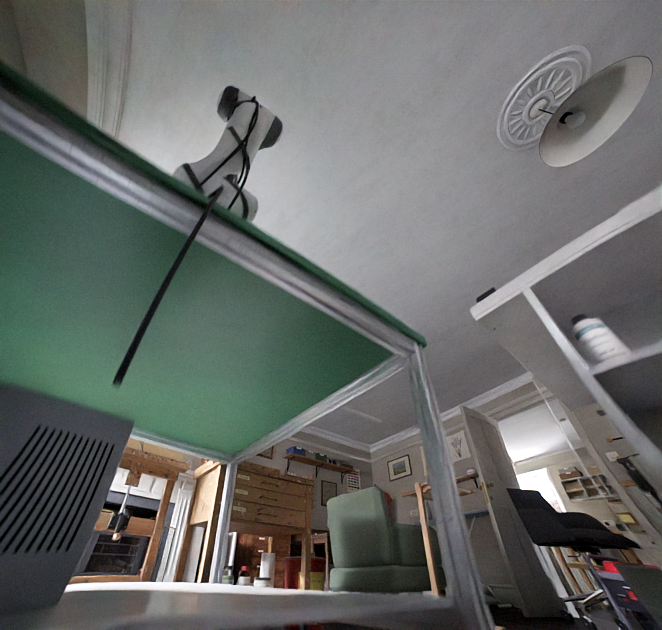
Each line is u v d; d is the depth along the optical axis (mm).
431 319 2963
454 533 476
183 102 1590
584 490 5220
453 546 475
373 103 1592
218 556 1127
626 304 786
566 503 5515
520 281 776
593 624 2063
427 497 2204
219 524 1218
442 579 1973
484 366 3569
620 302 784
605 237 642
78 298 648
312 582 1687
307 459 4308
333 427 4858
